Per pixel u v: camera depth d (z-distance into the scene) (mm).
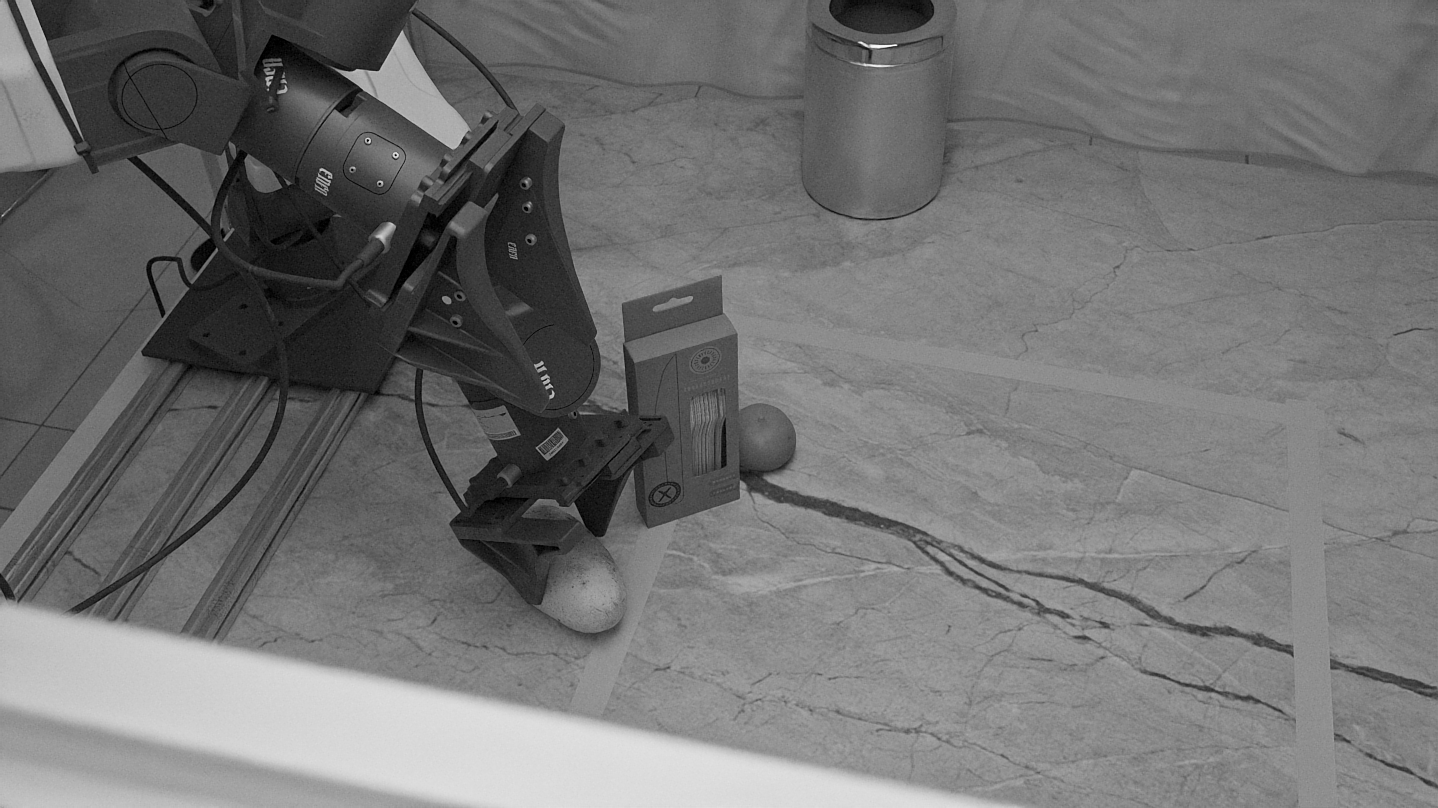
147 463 1154
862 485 1123
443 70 1540
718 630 1031
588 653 1020
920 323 1251
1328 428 1156
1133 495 1111
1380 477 1119
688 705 988
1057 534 1086
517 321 835
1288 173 1388
